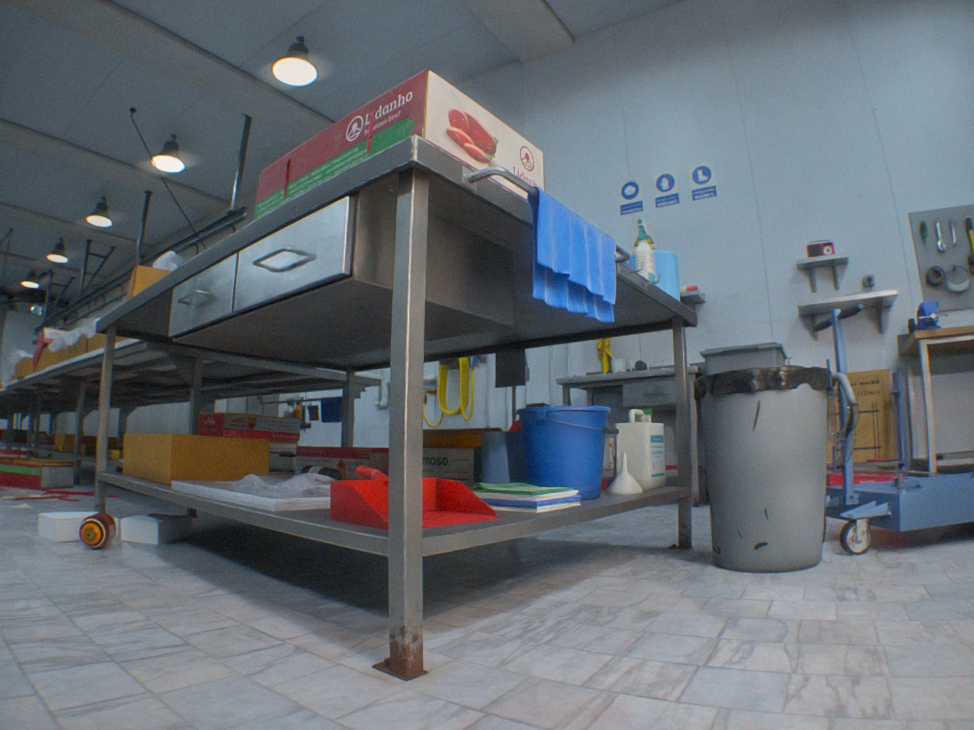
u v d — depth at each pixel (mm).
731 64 3974
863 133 3361
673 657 859
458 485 1227
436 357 2856
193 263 1403
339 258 966
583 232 1134
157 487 1516
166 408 8489
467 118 1039
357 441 5652
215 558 1606
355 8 4405
